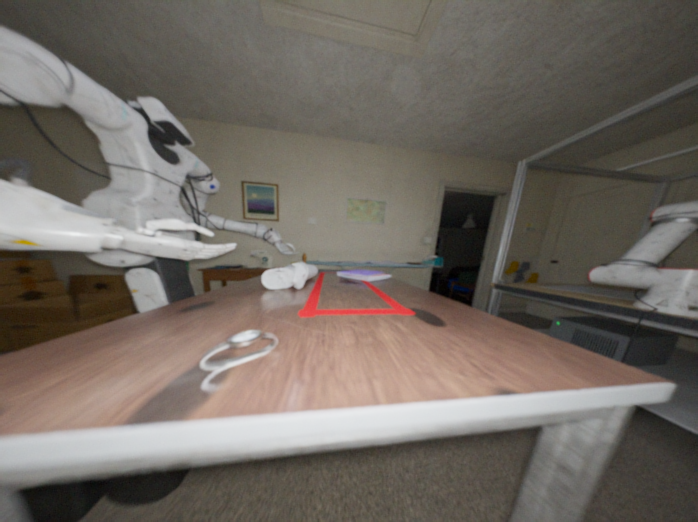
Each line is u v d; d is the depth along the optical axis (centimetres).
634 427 72.4
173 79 106.8
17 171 19.8
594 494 50.9
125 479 42.8
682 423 56.8
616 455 61.5
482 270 215.4
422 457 58.8
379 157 164.5
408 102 116.9
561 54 86.9
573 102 112.6
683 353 102.7
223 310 31.6
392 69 96.6
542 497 22.8
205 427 11.1
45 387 13.2
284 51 89.8
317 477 52.6
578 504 20.6
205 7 74.5
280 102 120.5
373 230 177.9
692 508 48.7
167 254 32.9
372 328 26.1
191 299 37.8
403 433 14.6
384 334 24.2
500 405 14.0
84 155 133.3
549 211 203.8
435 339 23.3
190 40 86.5
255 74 102.0
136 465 12.1
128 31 83.8
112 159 44.4
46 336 107.0
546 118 125.9
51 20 80.7
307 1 71.8
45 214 21.2
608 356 89.2
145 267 51.4
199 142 142.1
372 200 170.3
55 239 21.6
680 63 88.9
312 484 50.9
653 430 71.4
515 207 106.4
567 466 20.1
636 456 61.4
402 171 170.2
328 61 93.8
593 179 172.7
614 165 160.3
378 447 61.4
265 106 124.2
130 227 45.1
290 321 27.6
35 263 117.0
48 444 10.0
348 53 89.7
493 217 204.7
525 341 23.6
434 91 108.5
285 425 11.8
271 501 47.1
